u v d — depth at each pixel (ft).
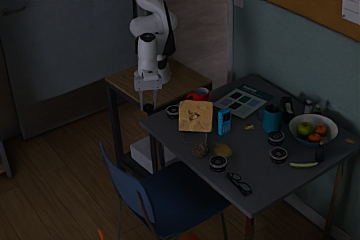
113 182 7.674
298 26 7.857
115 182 7.400
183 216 7.645
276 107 7.705
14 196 10.292
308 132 7.374
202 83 9.072
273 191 6.635
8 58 10.593
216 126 7.889
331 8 7.055
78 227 9.536
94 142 11.745
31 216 9.798
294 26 7.934
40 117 11.827
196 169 7.086
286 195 6.611
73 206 10.018
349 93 7.470
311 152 7.264
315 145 7.199
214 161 6.972
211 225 9.472
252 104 8.321
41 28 10.720
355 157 7.857
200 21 17.140
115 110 9.768
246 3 8.705
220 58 14.864
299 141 7.324
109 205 10.017
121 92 9.112
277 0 7.963
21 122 11.579
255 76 9.106
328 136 7.482
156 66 7.303
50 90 11.638
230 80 9.985
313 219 9.337
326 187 8.750
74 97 12.129
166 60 8.971
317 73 7.911
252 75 9.139
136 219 9.677
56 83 11.644
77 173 10.855
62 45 11.245
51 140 11.875
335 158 7.124
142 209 6.862
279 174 6.907
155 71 7.238
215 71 14.235
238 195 6.607
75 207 9.993
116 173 6.954
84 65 11.857
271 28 8.423
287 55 8.354
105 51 12.008
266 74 9.021
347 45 7.130
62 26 11.004
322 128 7.447
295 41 8.055
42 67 11.217
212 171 7.024
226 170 7.029
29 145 11.745
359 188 8.020
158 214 7.722
